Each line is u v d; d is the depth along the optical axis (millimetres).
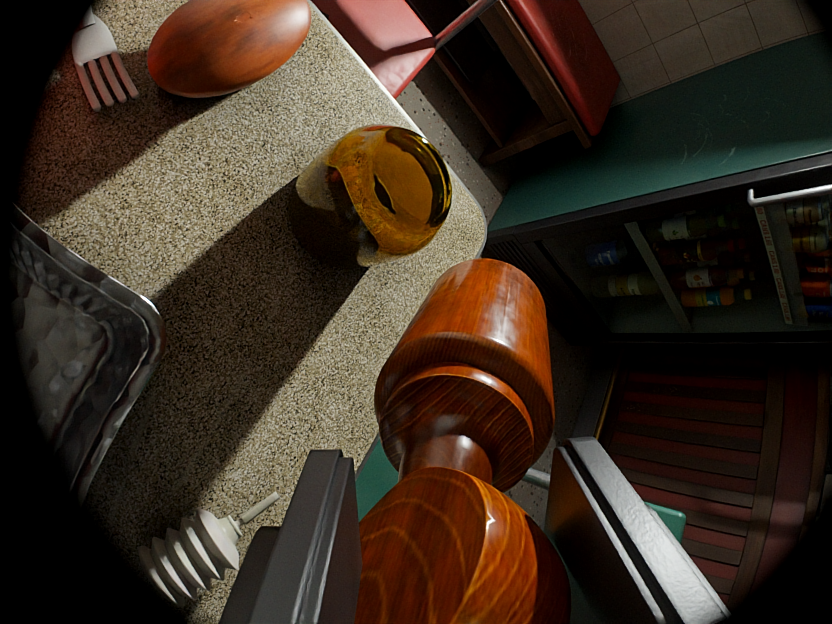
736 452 1186
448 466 87
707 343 1233
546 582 51
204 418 198
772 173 734
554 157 1450
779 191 742
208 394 201
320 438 239
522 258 1350
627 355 1723
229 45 187
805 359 1216
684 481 1229
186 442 190
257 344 221
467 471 87
